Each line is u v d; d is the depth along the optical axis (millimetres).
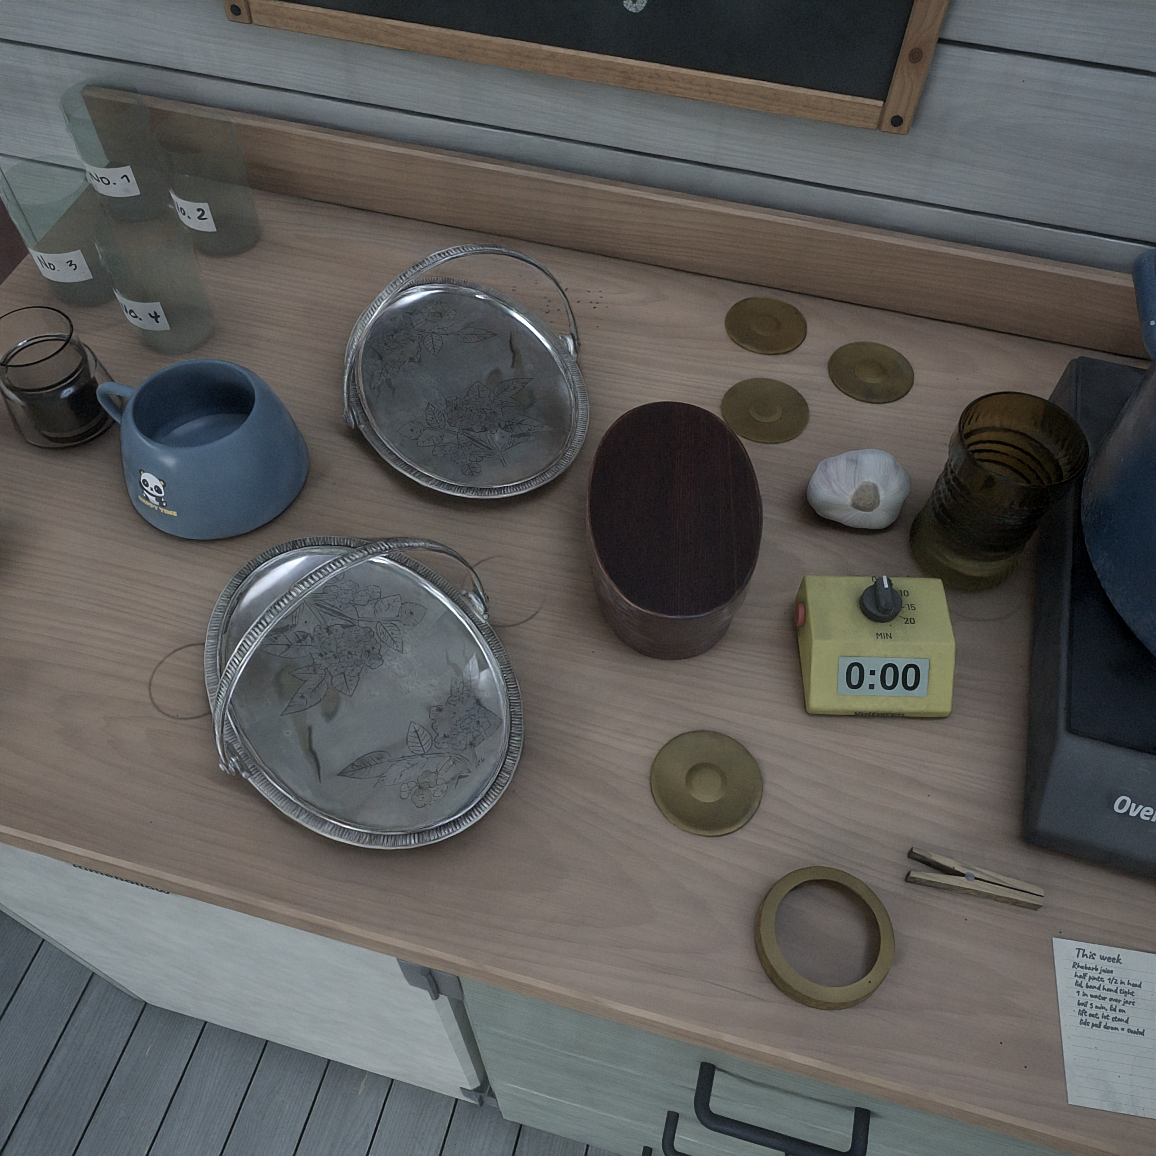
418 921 580
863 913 587
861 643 642
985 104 736
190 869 594
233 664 543
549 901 588
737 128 800
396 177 892
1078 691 600
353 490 752
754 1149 912
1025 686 672
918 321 865
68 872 784
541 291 876
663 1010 556
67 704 651
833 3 700
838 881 580
